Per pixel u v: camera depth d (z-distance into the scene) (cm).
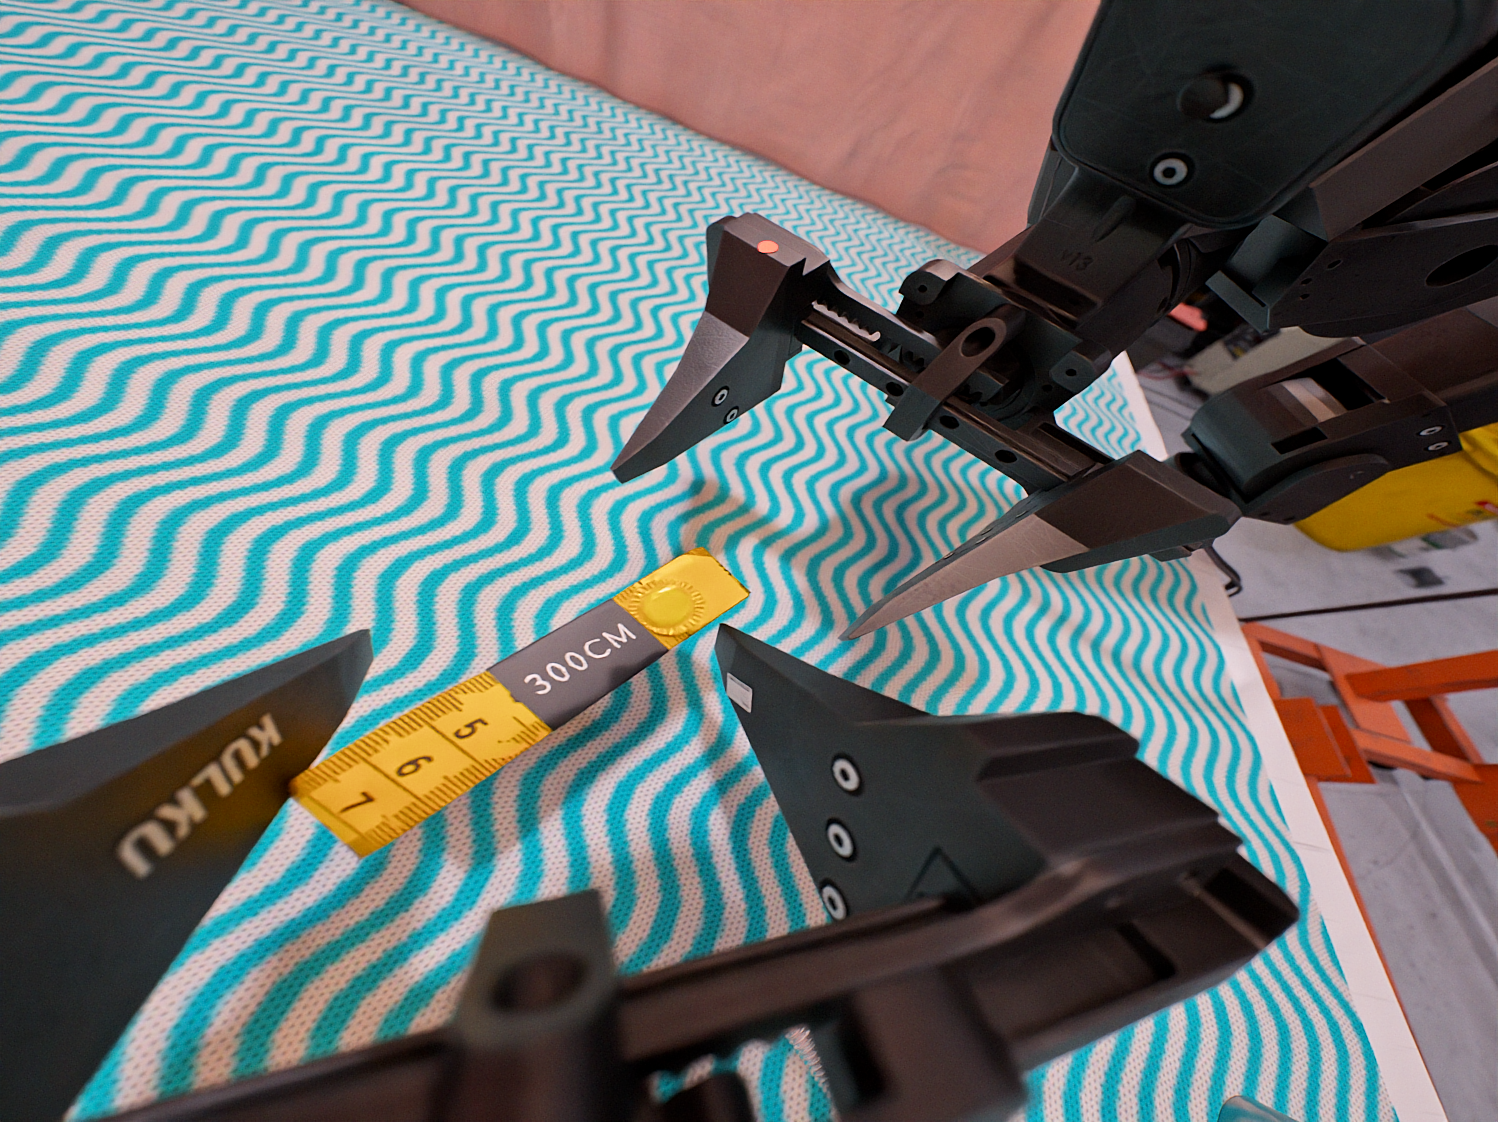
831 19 44.7
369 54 40.1
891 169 54.3
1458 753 126.7
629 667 10.6
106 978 5.3
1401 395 20.4
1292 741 105.0
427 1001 11.8
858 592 23.2
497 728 9.2
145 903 5.7
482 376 23.8
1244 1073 16.3
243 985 11.1
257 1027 10.8
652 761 16.3
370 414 20.6
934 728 6.3
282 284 23.3
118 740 5.7
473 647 16.6
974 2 42.3
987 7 42.4
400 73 39.8
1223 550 181.5
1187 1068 15.9
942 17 43.1
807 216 49.1
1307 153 7.5
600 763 15.8
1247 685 28.4
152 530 15.7
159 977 6.0
